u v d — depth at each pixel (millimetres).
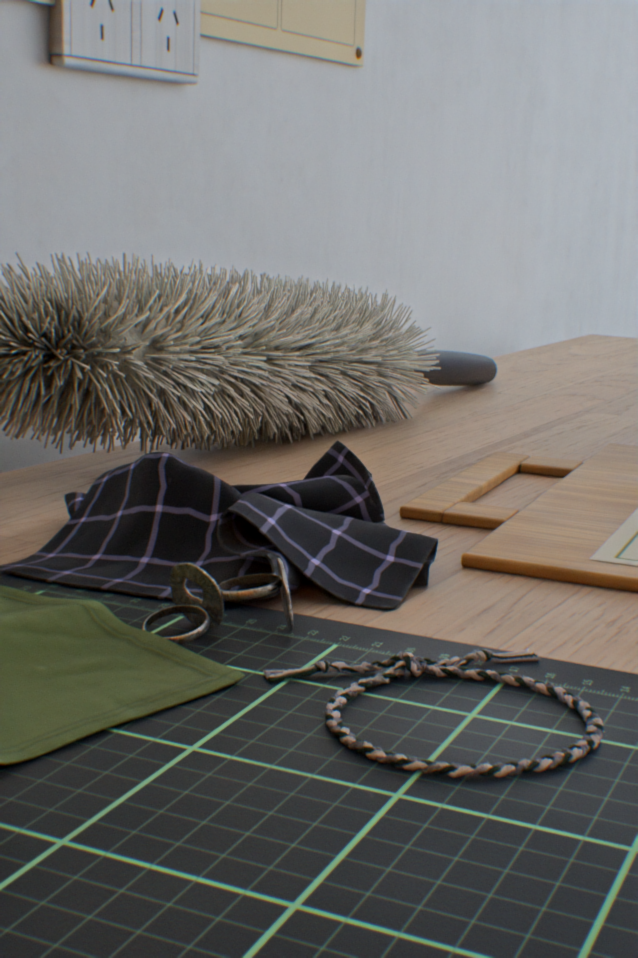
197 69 745
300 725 316
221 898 238
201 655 361
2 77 629
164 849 255
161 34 713
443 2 1020
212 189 789
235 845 258
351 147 926
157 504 445
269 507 431
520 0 1147
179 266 770
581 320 1398
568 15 1249
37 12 643
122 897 238
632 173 1481
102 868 247
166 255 758
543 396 863
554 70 1237
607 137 1392
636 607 425
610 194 1425
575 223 1342
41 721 310
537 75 1203
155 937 225
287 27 828
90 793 277
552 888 245
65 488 563
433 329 1083
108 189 706
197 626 384
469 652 370
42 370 526
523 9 1155
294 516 436
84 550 450
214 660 357
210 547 437
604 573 444
